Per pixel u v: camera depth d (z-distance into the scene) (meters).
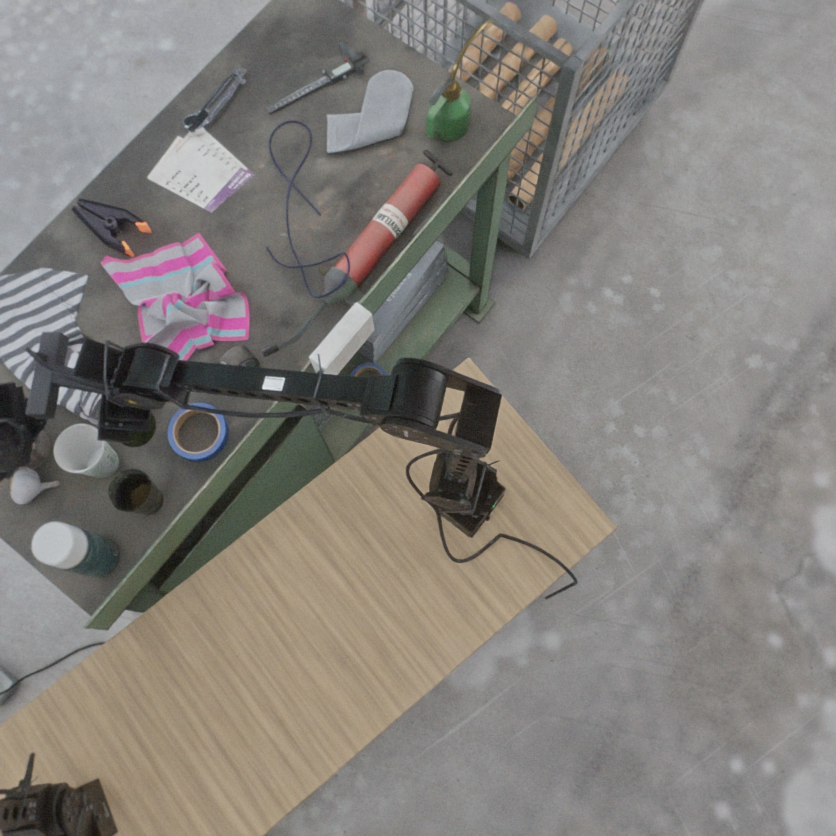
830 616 2.230
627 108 2.296
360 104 1.677
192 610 1.454
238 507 1.667
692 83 2.695
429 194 1.583
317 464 1.980
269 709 1.409
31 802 1.165
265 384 1.061
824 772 2.123
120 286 1.548
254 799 1.370
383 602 1.459
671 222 2.555
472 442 0.997
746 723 2.154
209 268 1.523
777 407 2.392
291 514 1.502
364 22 1.732
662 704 2.166
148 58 2.711
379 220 1.542
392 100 1.671
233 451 1.384
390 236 1.545
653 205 2.571
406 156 1.644
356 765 2.122
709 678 2.185
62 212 1.606
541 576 1.473
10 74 2.691
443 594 1.464
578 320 2.464
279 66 1.701
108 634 2.208
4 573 2.251
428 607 1.457
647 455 2.351
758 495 2.321
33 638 2.205
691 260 2.520
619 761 2.128
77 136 2.629
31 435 1.311
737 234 2.545
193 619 1.450
